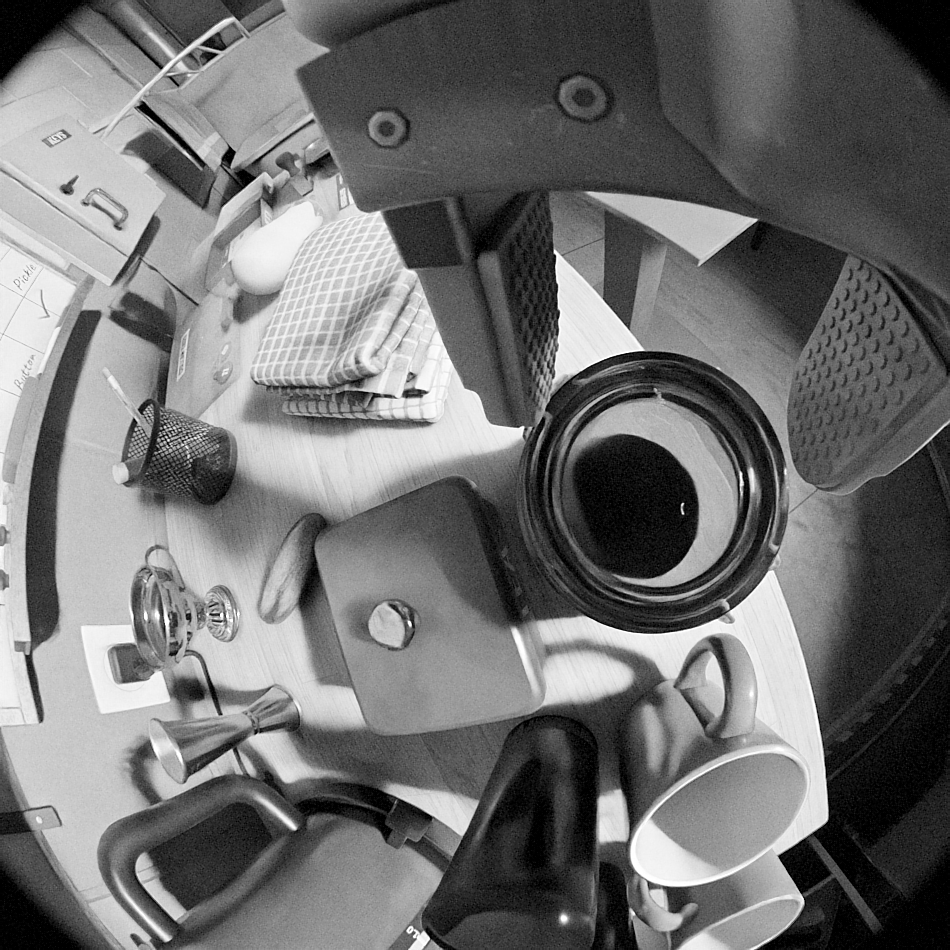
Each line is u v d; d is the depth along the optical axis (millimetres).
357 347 175
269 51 442
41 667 105
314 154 456
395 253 193
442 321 53
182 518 311
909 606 538
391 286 180
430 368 214
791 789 61
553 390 123
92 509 229
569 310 227
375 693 141
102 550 226
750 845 57
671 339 1043
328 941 54
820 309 873
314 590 238
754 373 941
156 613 211
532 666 128
